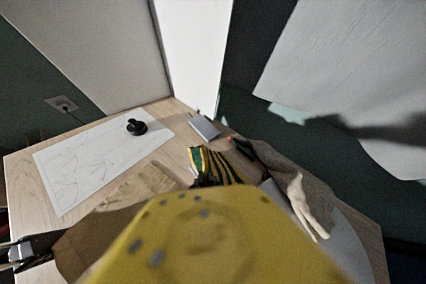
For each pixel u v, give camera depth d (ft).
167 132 1.136
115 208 0.695
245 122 2.293
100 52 0.861
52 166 0.821
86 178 0.792
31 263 0.436
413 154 0.600
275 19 0.777
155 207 0.208
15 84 1.324
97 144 0.972
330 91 0.840
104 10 0.749
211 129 1.155
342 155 1.473
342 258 0.594
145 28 0.945
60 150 0.904
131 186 0.784
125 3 0.789
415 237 1.490
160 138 1.080
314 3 0.636
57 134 1.878
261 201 0.194
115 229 0.634
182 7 0.702
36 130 1.673
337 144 1.434
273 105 1.682
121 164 0.881
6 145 1.549
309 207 0.656
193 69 0.978
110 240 0.604
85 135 1.018
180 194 0.240
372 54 0.630
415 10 0.495
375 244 0.716
